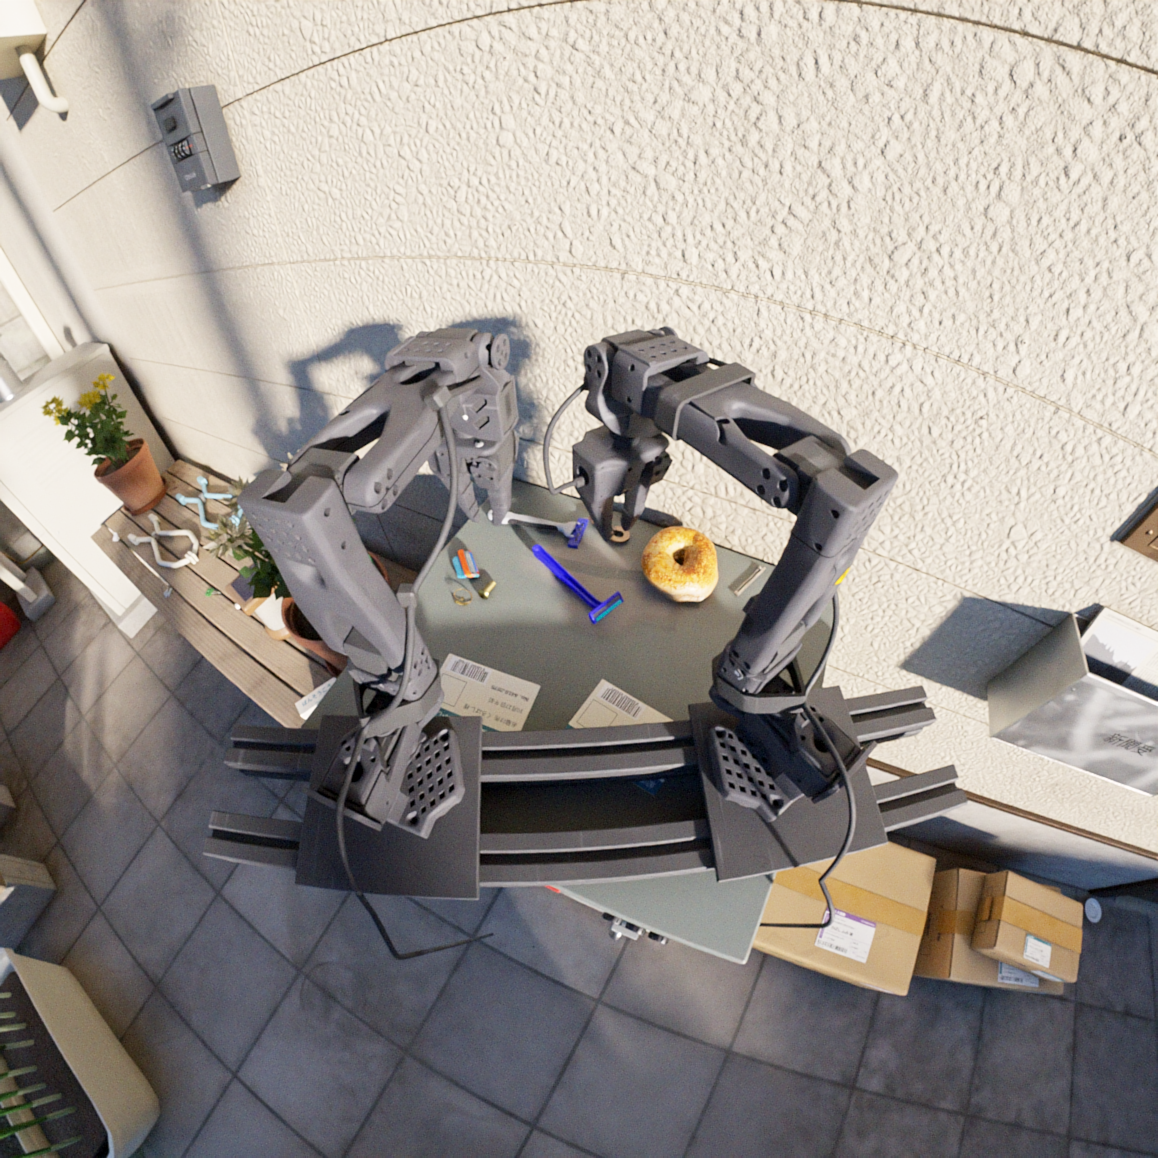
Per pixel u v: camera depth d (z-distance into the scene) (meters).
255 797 0.994
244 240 0.511
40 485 0.889
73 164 0.499
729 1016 0.716
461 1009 0.730
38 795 0.886
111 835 0.862
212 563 0.955
